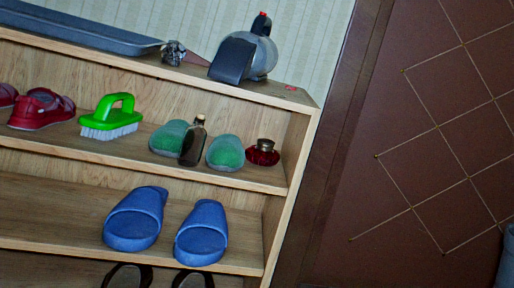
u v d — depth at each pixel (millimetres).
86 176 971
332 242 1235
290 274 1165
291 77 1103
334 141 1149
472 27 1274
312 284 1241
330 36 1119
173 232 883
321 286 1251
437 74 1261
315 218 1165
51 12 894
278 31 1077
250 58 811
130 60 719
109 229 788
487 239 1404
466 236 1376
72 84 937
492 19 1290
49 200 859
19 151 924
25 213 791
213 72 774
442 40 1250
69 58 929
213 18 1025
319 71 1124
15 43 895
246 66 797
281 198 892
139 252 780
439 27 1241
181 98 1010
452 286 1389
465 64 1284
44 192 883
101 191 960
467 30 1270
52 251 729
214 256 809
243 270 837
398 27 1204
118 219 835
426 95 1260
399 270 1318
